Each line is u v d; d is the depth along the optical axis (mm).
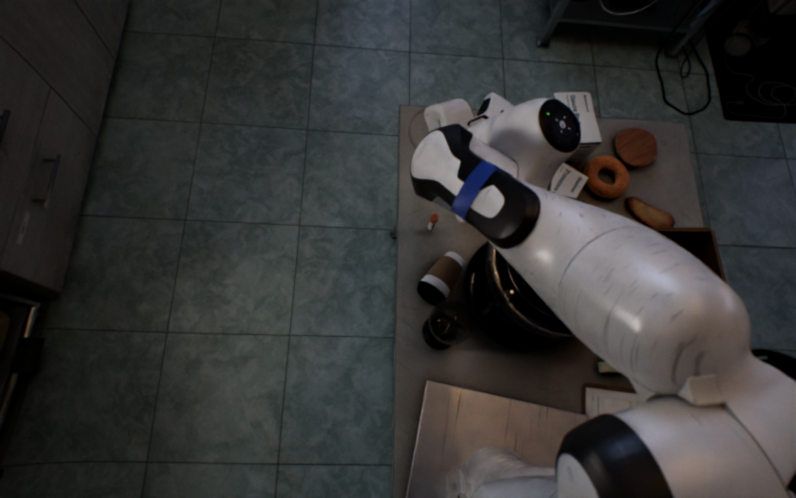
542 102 624
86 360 1666
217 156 1939
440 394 985
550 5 2125
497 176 505
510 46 2232
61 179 1597
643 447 321
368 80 2110
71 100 1631
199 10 2144
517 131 638
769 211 2087
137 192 1865
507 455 905
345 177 1961
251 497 1585
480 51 2209
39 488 1544
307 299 1797
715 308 337
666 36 2334
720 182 2110
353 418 1686
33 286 1531
